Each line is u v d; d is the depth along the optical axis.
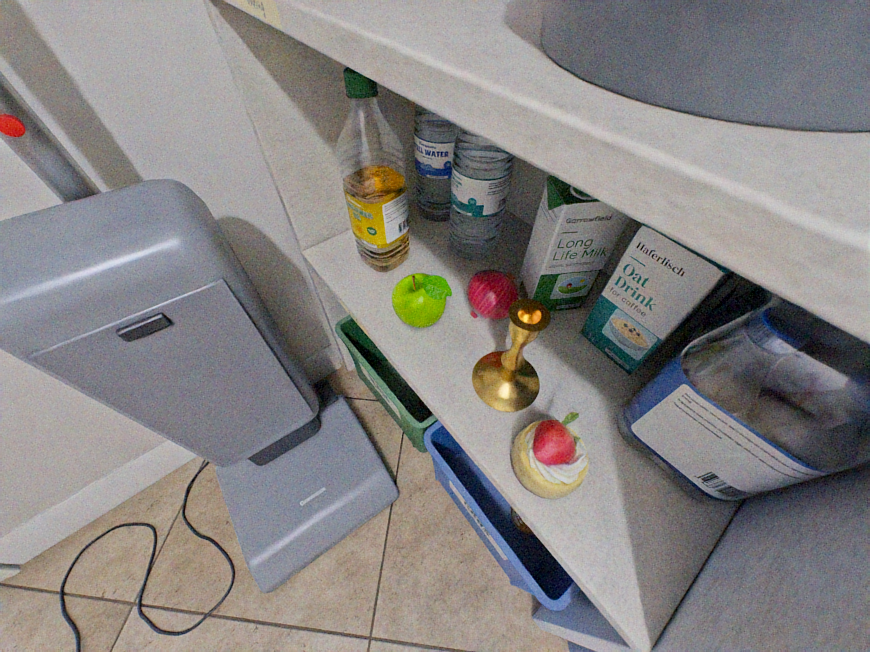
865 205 0.085
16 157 0.363
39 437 0.565
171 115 0.420
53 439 0.582
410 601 0.659
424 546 0.713
